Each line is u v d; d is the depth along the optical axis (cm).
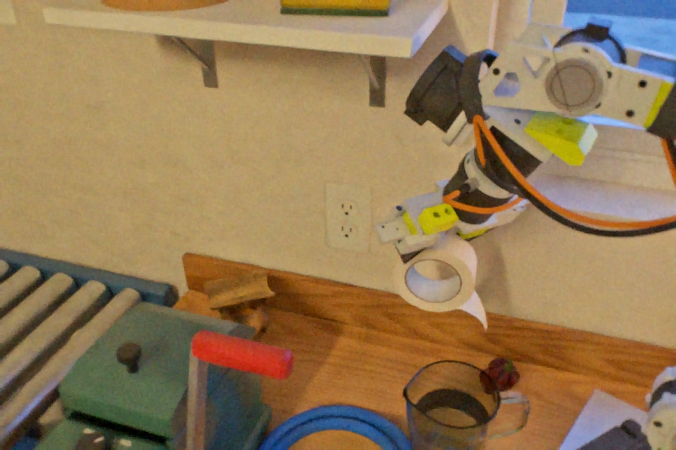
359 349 90.7
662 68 46.0
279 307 98.1
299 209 90.4
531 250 81.8
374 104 77.4
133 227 103.5
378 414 80.4
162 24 59.9
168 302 105.5
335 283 93.0
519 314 87.9
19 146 101.9
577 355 84.6
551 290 84.1
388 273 91.5
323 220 90.1
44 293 103.2
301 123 82.7
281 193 89.9
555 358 86.1
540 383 85.0
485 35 69.2
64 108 94.5
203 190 94.3
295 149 85.2
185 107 87.3
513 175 46.7
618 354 82.4
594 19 48.1
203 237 99.6
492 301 88.2
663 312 80.4
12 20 88.5
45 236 112.0
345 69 76.6
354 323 94.7
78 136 96.6
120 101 90.4
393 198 84.3
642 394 83.3
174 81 85.6
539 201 45.0
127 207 101.5
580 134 50.1
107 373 58.7
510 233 81.4
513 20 75.9
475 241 83.8
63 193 104.5
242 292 87.7
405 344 91.6
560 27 51.3
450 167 79.1
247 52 79.7
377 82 74.4
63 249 112.4
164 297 104.0
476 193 56.8
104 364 59.5
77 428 57.6
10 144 102.4
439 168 79.7
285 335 93.3
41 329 95.2
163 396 56.5
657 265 77.2
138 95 88.8
